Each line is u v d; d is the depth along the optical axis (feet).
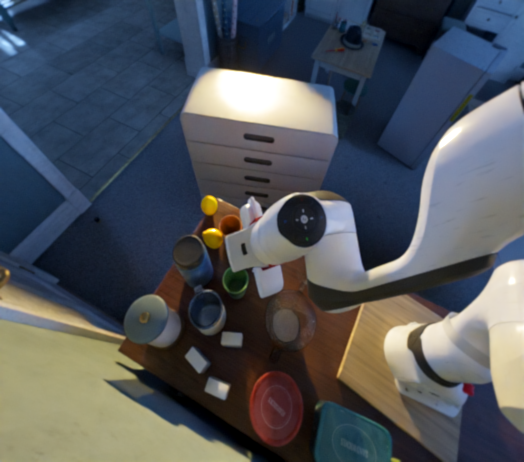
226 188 4.898
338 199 1.218
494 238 0.649
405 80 10.075
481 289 5.710
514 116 0.555
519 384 1.018
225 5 7.664
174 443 1.200
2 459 0.589
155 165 6.708
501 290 1.268
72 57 8.868
